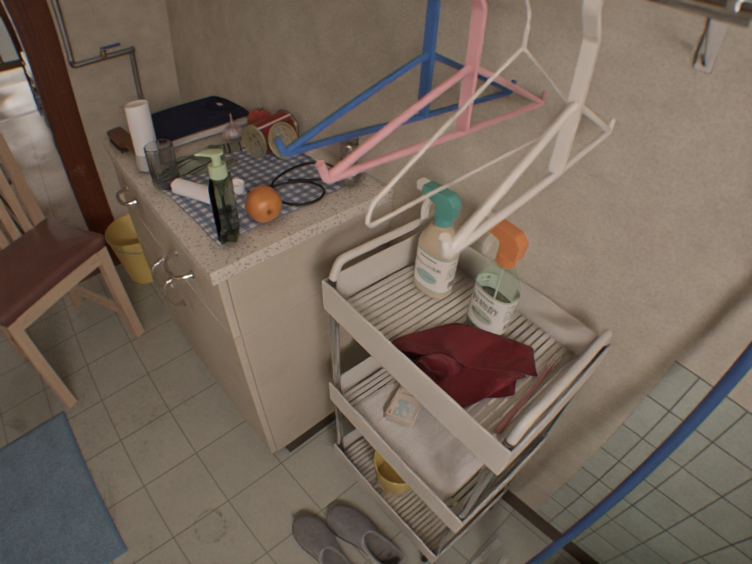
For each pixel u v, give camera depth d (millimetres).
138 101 866
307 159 1012
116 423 1282
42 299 1102
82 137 1453
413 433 936
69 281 1188
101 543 975
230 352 923
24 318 1051
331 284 731
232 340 845
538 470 1002
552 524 1056
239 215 826
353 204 875
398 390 991
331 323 801
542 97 555
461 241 293
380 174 951
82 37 1253
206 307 903
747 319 486
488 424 618
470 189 780
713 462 604
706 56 382
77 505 1043
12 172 1191
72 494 1065
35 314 1088
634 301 623
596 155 570
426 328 756
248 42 1101
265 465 1238
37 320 1575
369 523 1079
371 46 788
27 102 3836
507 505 1178
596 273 657
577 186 616
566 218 656
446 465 871
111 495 1095
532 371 692
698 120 439
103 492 1097
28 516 988
